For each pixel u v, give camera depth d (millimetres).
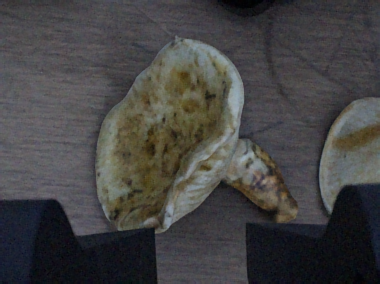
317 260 103
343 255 92
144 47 308
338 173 291
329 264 98
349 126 295
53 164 287
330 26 320
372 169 281
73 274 97
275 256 130
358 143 288
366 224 83
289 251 119
